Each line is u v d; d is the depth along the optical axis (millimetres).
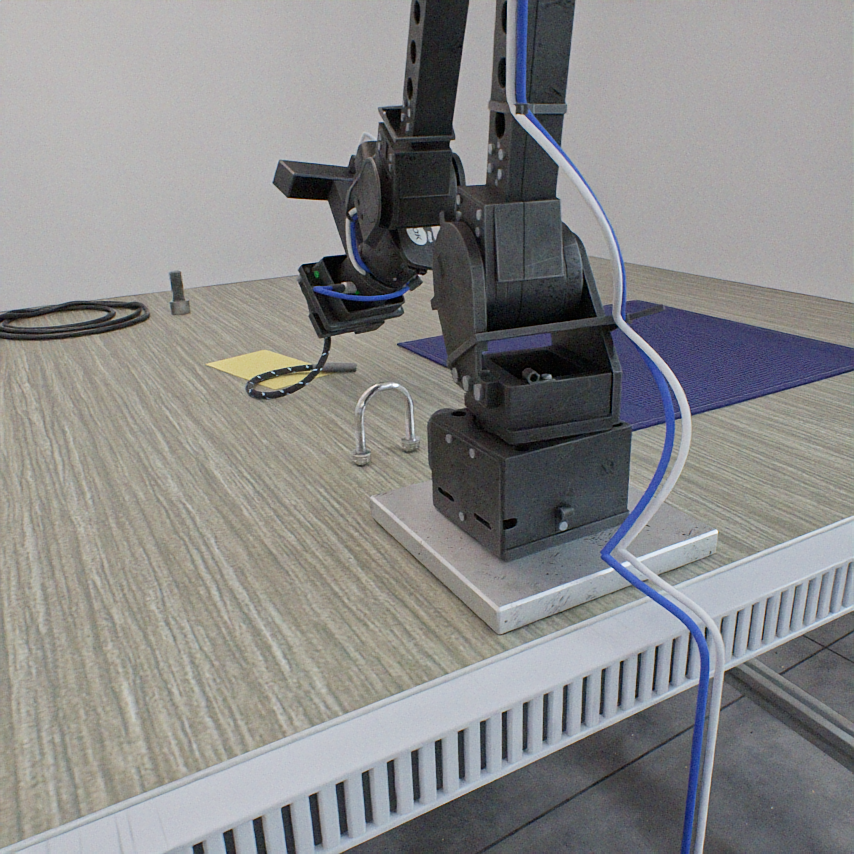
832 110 1097
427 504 538
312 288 759
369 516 563
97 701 388
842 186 1106
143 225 1362
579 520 484
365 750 355
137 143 1319
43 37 1213
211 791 336
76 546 537
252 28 1351
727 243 1300
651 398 769
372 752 354
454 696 387
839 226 1122
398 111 630
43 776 344
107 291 1366
